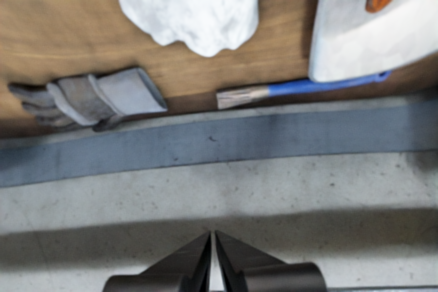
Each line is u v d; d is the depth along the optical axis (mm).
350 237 590
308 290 73
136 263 653
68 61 429
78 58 423
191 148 611
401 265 577
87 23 378
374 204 582
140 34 385
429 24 382
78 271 673
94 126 576
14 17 392
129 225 654
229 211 622
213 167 625
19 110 538
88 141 644
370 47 393
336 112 569
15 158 671
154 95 505
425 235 569
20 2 377
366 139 562
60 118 523
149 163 625
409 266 575
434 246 567
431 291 292
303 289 73
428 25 382
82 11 368
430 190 565
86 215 668
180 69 447
